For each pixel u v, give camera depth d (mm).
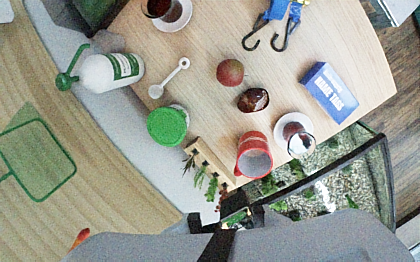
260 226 137
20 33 193
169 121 383
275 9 255
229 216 150
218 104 428
